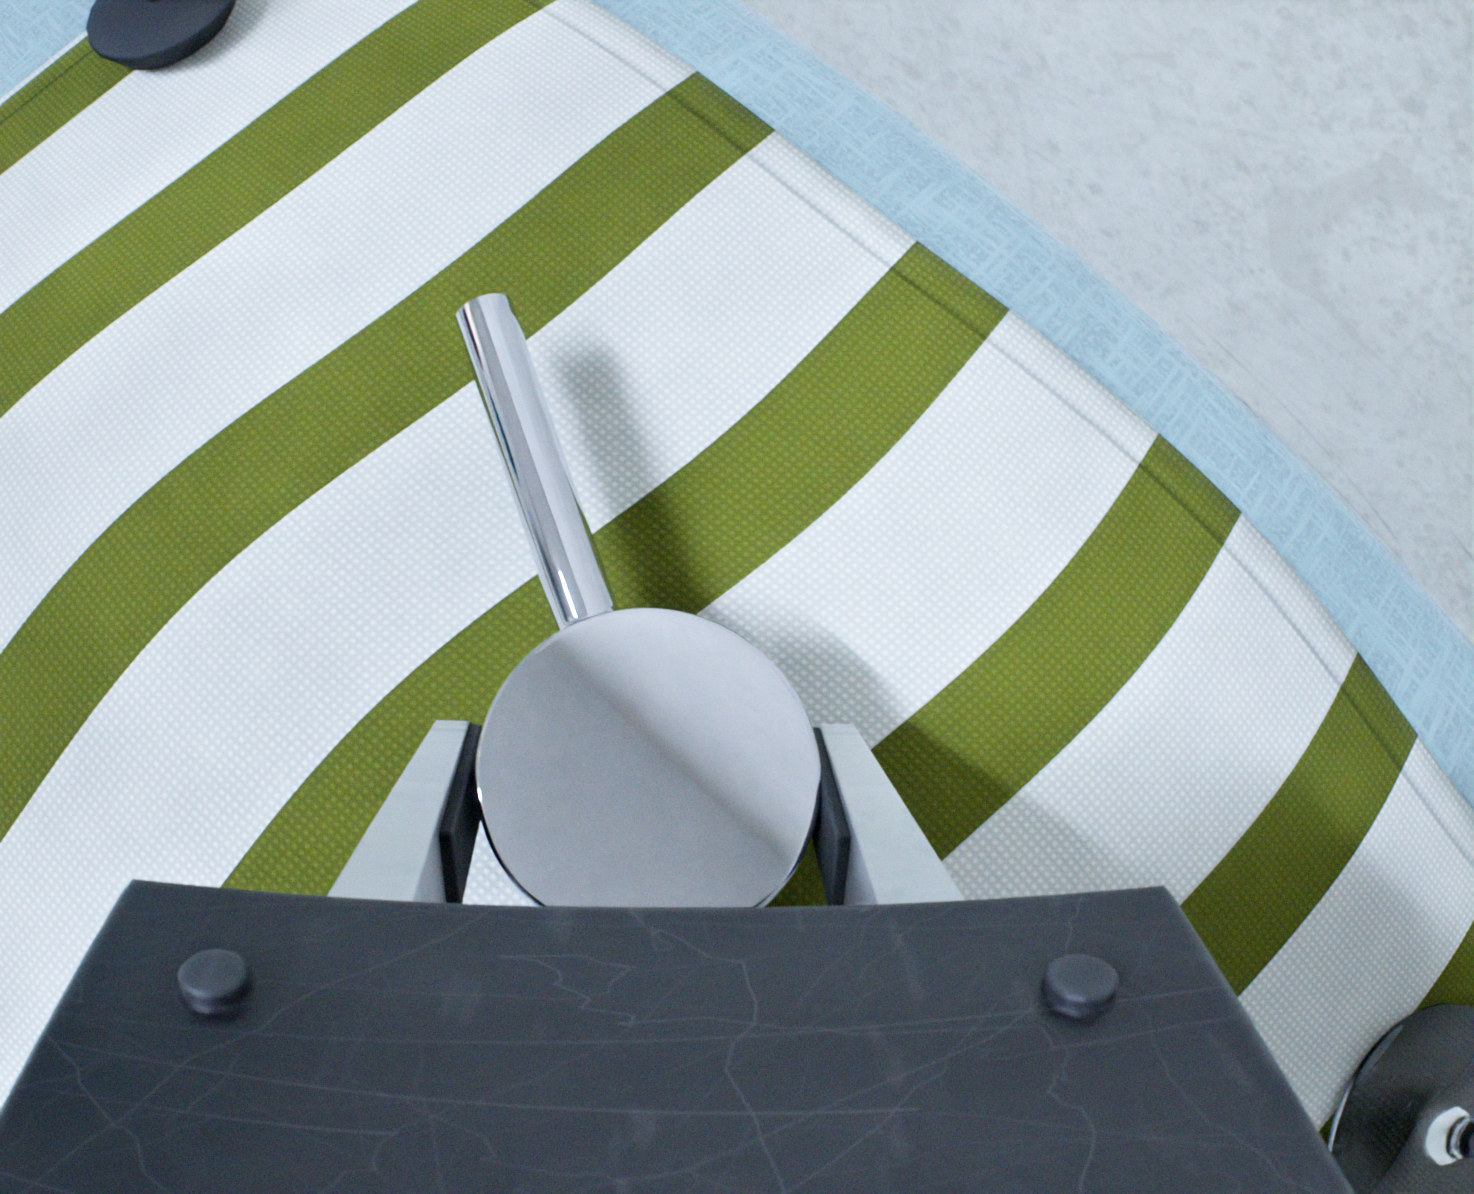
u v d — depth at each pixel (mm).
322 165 217
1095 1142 69
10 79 217
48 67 217
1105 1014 82
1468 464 294
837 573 205
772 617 202
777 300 219
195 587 190
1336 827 203
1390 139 238
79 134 213
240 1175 62
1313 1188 62
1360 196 259
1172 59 272
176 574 190
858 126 236
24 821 173
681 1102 73
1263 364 335
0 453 191
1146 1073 75
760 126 231
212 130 217
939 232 230
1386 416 309
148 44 210
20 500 189
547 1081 74
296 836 181
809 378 215
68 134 212
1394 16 210
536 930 91
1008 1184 66
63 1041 70
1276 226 290
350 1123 68
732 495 207
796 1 359
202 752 182
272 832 180
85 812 176
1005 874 194
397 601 194
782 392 214
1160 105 288
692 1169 67
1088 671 206
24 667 181
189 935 85
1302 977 194
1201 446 224
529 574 198
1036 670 205
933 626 205
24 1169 57
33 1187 56
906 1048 79
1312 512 224
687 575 202
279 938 86
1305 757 207
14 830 173
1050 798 199
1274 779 205
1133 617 210
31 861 172
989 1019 82
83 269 204
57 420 195
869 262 224
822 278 222
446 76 226
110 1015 74
